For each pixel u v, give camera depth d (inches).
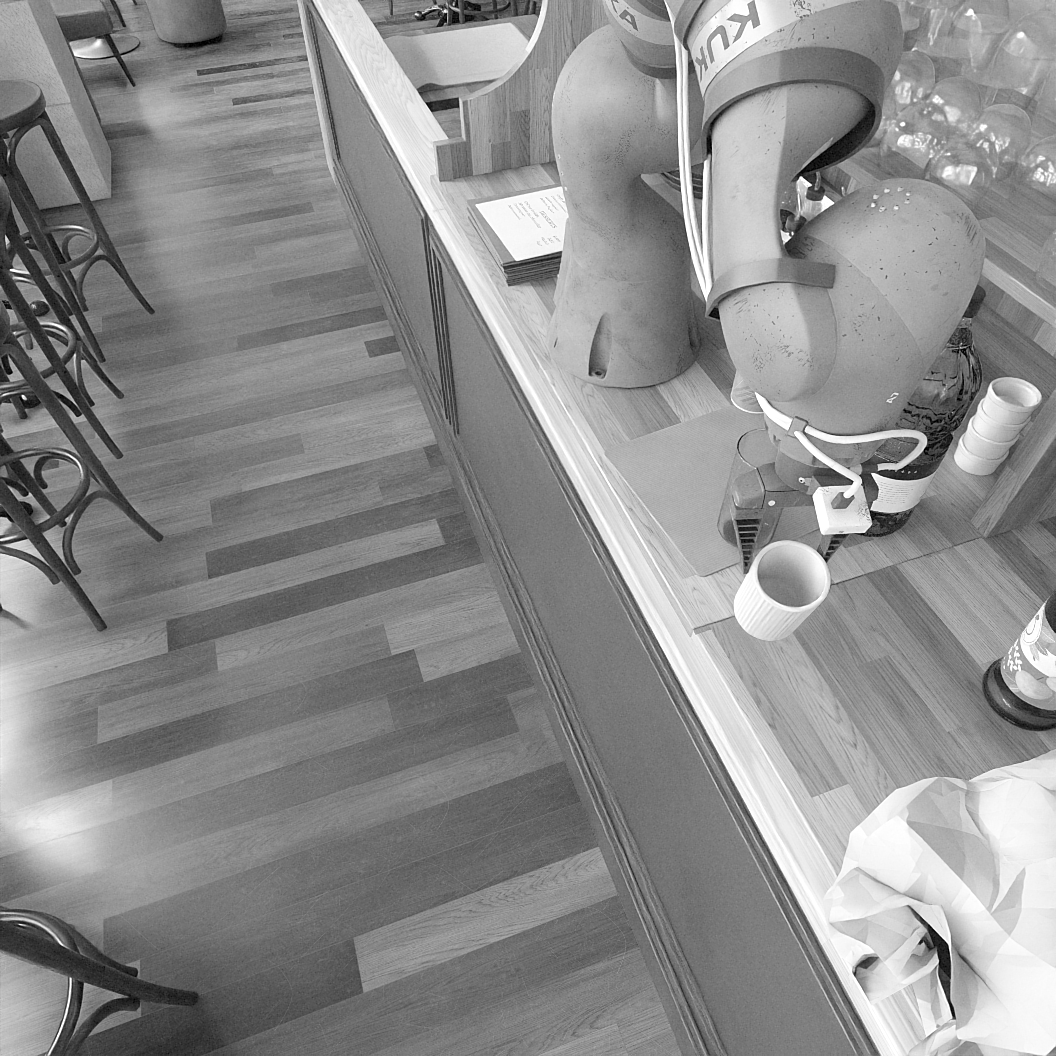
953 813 22.22
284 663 78.91
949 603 35.50
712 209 23.87
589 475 42.34
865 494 26.85
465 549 88.13
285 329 116.00
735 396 44.03
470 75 101.03
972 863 21.41
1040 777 29.15
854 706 32.26
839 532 24.18
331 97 116.70
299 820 68.58
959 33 47.79
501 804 69.20
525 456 56.95
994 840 21.98
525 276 52.73
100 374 101.78
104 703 76.33
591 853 66.34
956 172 38.73
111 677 78.20
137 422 103.07
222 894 64.71
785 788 30.11
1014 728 31.51
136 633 81.56
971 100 44.28
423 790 70.14
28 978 60.93
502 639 80.32
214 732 74.15
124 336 115.54
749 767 31.54
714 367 46.81
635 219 40.05
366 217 114.40
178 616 82.86
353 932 62.67
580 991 59.72
